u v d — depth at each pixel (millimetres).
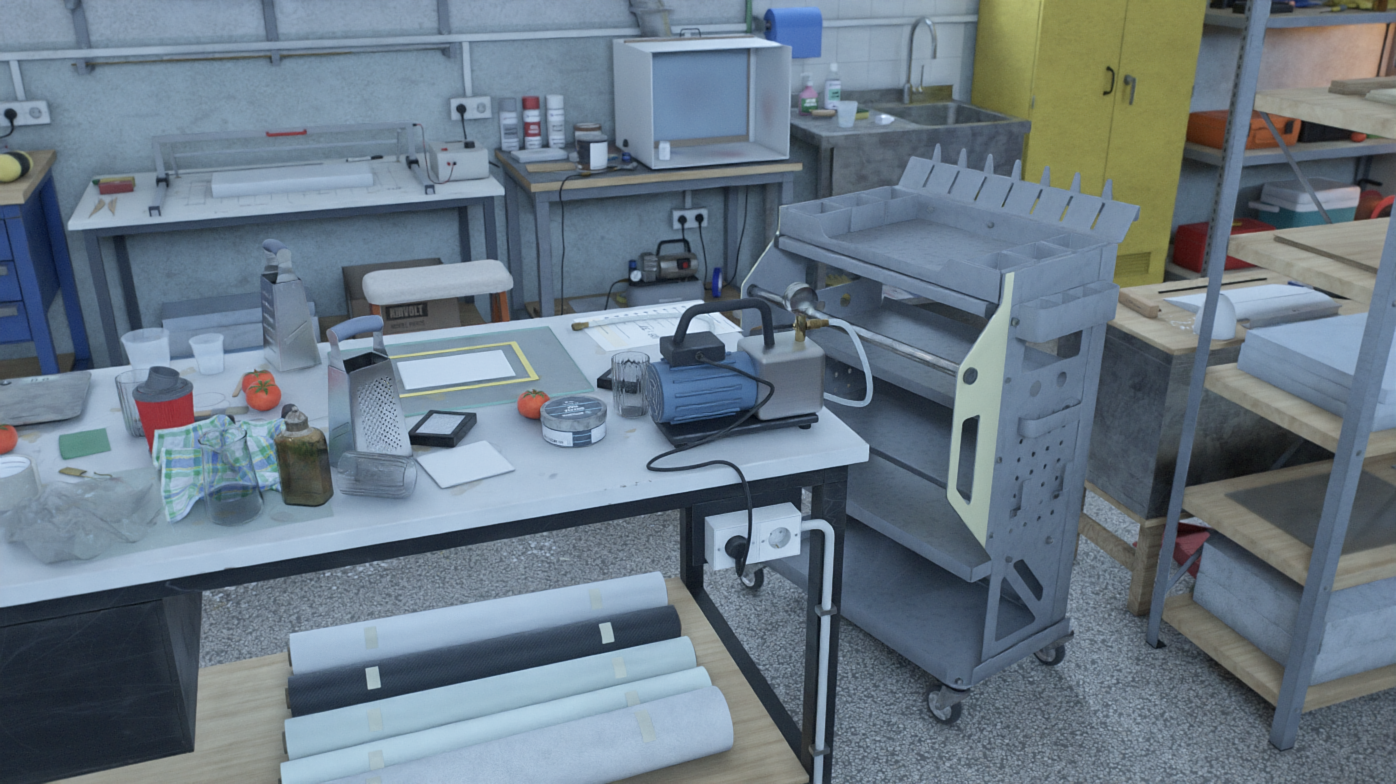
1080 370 2438
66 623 1581
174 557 1572
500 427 1959
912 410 2892
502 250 4667
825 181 4374
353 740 2191
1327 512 2285
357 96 4269
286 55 4051
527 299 4778
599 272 4841
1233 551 2708
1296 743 2511
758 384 1888
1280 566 2422
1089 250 2330
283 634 2895
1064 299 2298
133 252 4204
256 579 1651
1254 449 2843
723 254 5003
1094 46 4704
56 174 4029
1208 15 4946
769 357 1874
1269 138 5124
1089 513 3457
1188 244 5358
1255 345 2523
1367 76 5853
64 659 1599
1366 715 2596
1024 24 4683
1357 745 2504
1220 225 2448
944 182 2766
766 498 1896
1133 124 4907
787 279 2749
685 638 2427
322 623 2939
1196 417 2590
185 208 3615
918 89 4936
